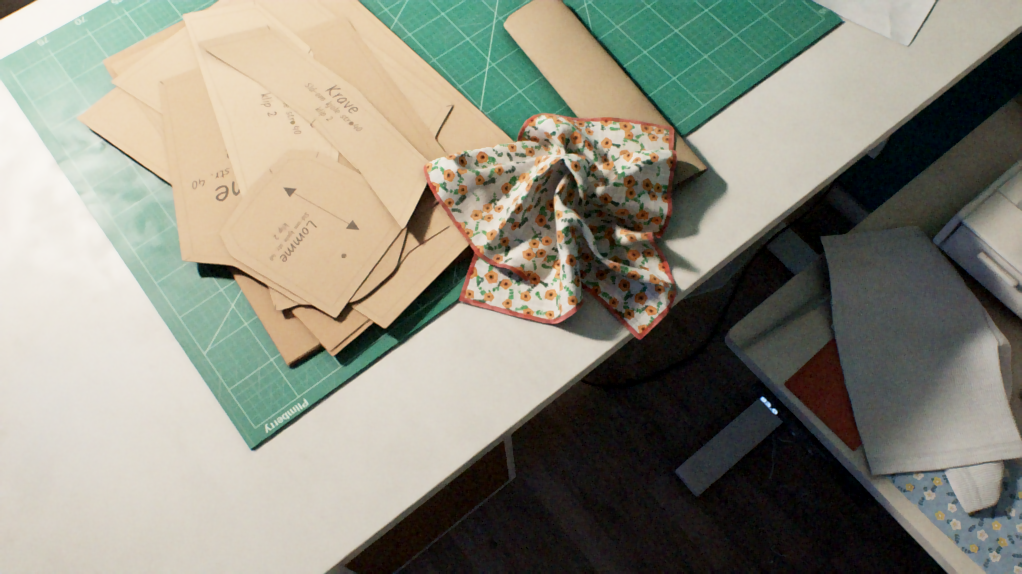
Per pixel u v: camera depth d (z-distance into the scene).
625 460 1.826
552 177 0.886
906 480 0.976
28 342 0.863
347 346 0.852
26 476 0.806
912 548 1.740
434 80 0.971
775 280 1.995
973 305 1.044
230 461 0.809
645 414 1.867
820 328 1.057
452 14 1.027
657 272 0.881
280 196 0.905
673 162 0.893
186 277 0.887
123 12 1.038
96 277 0.892
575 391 1.891
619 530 1.765
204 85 0.970
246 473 0.804
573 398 1.885
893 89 0.973
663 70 0.987
